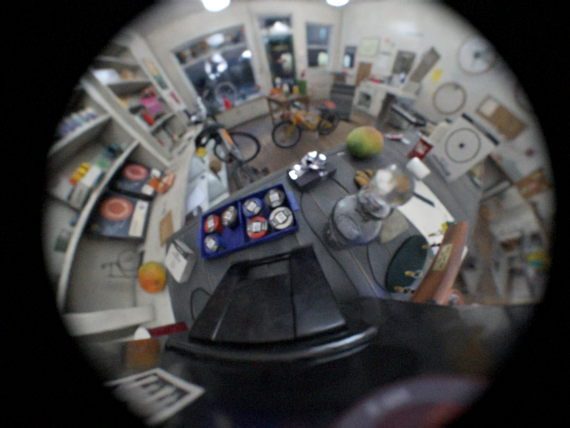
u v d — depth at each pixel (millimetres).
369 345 53
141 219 409
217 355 59
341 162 383
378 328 65
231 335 88
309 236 285
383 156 389
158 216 466
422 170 281
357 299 190
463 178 314
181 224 427
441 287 92
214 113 2090
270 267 261
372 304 133
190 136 891
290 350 67
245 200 313
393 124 2042
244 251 282
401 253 226
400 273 207
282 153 1758
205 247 254
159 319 231
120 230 270
